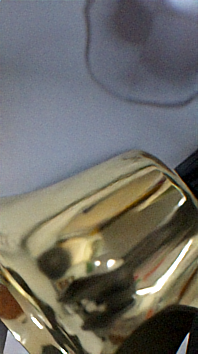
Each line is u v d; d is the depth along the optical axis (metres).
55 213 0.151
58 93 0.190
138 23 0.178
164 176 0.150
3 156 0.200
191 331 0.158
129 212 0.147
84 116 0.191
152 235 0.146
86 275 0.143
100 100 0.189
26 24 0.185
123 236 0.146
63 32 0.184
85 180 0.157
